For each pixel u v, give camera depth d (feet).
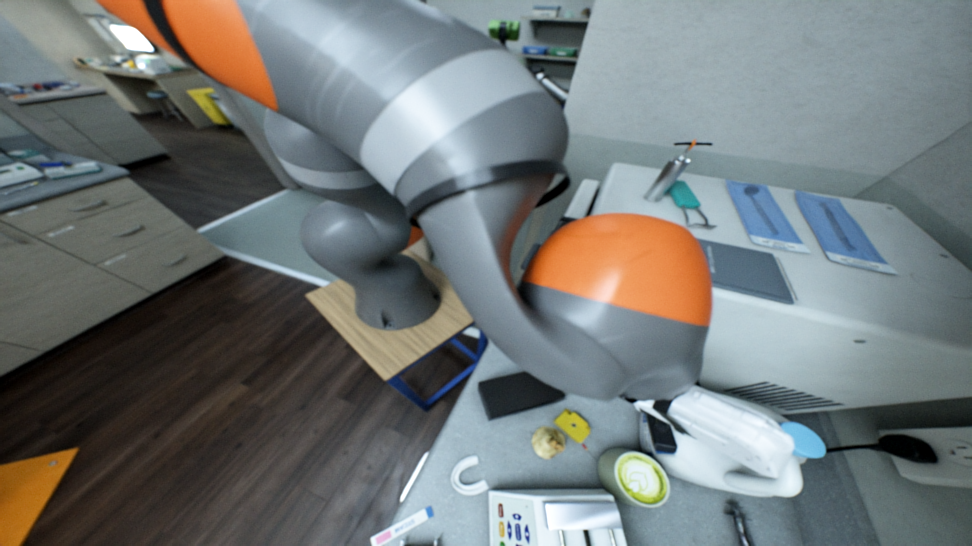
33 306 4.213
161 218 5.098
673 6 1.662
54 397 4.313
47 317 4.382
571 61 7.629
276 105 0.567
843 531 1.326
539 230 3.576
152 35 0.504
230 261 6.664
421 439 4.025
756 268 1.159
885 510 1.277
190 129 13.331
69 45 12.388
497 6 7.234
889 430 1.315
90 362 4.739
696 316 0.534
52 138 4.826
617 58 1.943
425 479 1.602
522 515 1.356
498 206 0.504
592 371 0.509
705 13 1.641
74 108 8.383
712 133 2.103
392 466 3.780
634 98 2.095
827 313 1.029
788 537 1.463
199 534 3.251
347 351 5.016
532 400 1.715
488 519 1.483
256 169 10.348
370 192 1.217
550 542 1.248
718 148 2.168
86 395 4.347
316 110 0.528
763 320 1.130
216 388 4.477
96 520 3.315
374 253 1.666
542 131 0.491
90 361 4.752
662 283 0.521
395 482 3.654
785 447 0.678
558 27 7.153
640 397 0.761
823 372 1.263
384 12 0.434
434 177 0.508
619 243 0.564
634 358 0.527
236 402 4.329
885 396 1.249
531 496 1.379
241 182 9.577
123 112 9.236
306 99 0.513
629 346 0.521
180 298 5.802
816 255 1.279
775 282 1.100
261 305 5.724
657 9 1.694
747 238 1.364
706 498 1.572
